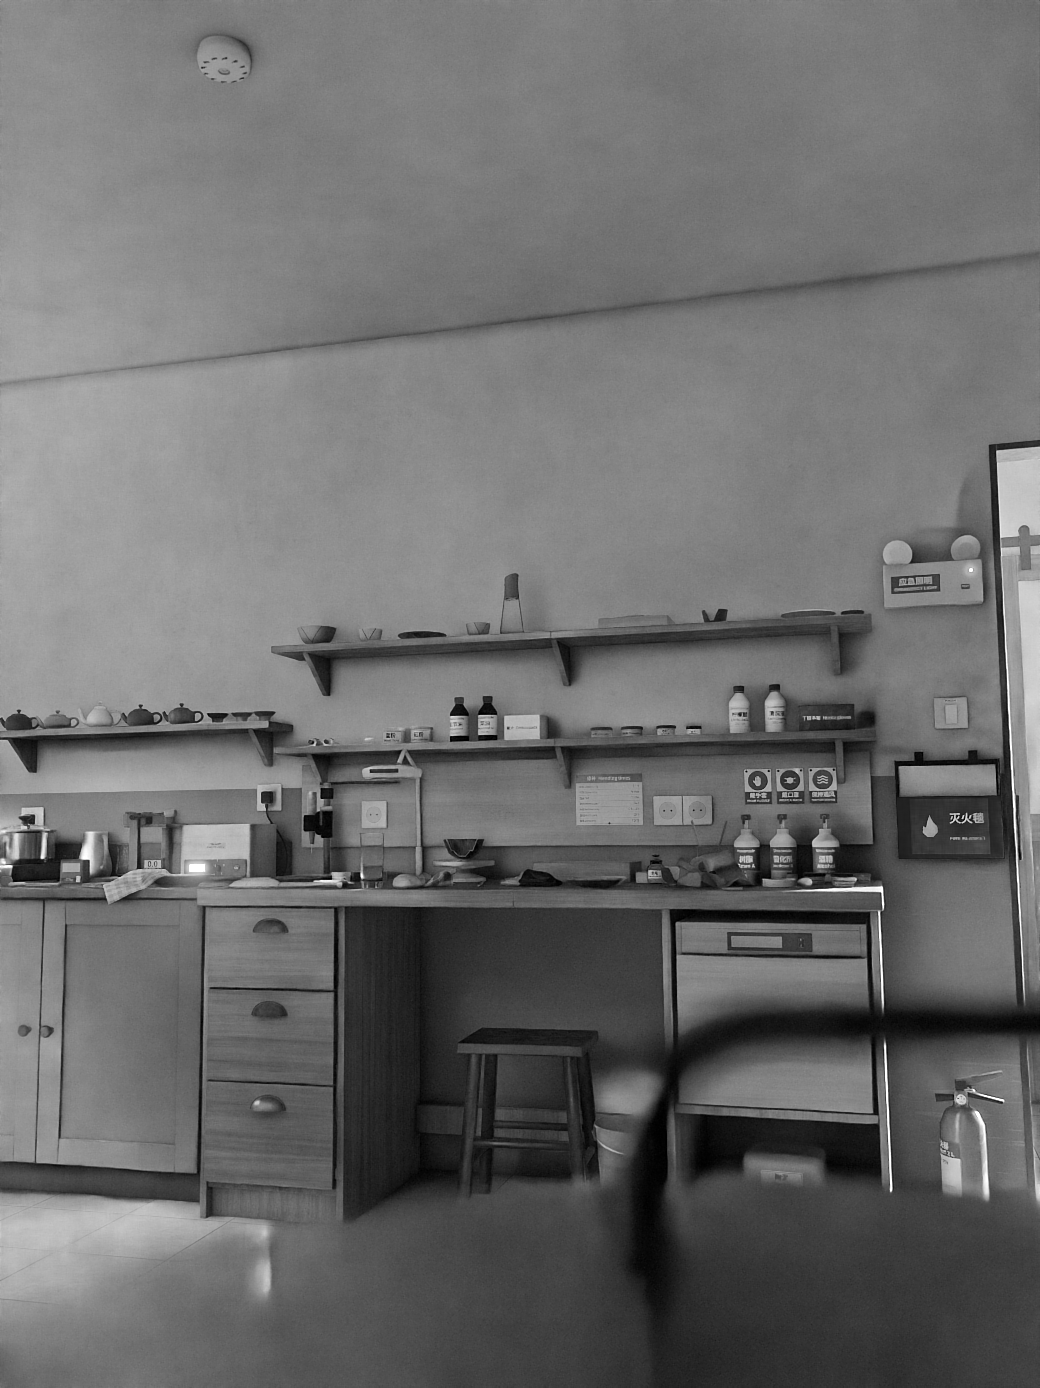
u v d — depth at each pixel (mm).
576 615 3839
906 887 3503
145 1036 3526
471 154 3000
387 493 4051
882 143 2978
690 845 3678
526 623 3880
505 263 3574
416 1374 192
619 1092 3667
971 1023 211
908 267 3635
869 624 3456
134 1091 3519
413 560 4004
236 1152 3325
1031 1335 183
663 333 3847
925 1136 3430
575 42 2583
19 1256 3084
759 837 3606
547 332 3952
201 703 4165
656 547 3790
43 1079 3592
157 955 3540
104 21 2509
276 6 2465
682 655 3737
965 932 3450
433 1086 3823
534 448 3927
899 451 3620
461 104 2796
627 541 3817
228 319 3947
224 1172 3329
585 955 3732
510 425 3957
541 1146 3296
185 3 2456
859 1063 2940
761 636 3653
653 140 2949
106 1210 3442
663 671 3748
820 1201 248
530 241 3443
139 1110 3509
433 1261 248
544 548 3887
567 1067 3311
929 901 3483
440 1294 223
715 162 3049
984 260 3599
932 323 3629
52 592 4365
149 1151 3480
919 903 3490
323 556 4093
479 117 2847
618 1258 206
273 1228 3262
